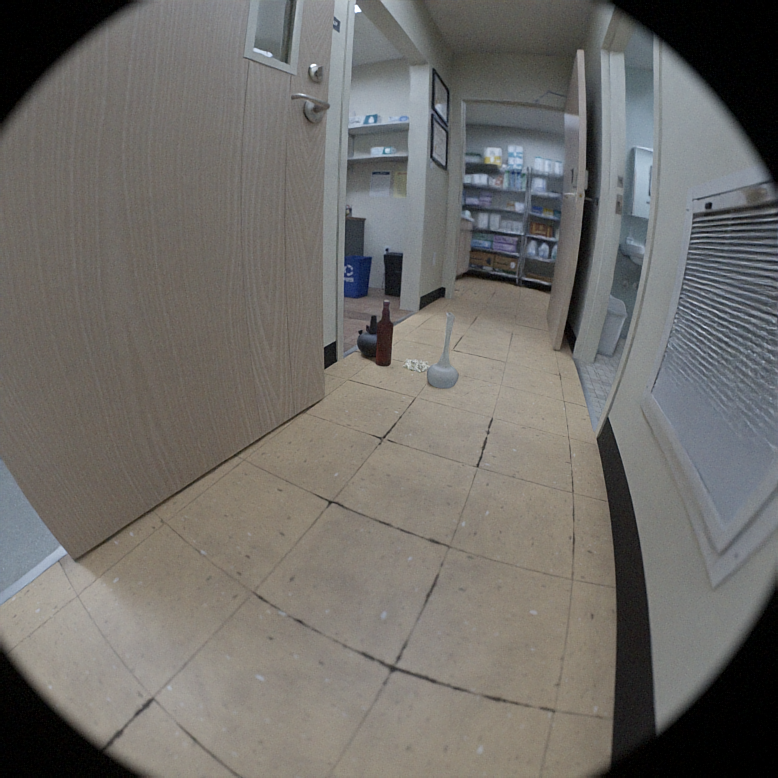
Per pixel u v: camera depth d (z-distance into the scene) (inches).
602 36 30.15
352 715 12.82
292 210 31.74
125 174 15.79
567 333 85.34
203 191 22.24
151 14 9.91
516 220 167.14
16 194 9.58
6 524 18.37
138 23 9.72
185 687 12.57
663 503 17.74
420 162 76.71
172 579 20.19
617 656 13.60
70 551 17.82
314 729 11.74
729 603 7.13
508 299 129.47
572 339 76.03
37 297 13.36
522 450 38.03
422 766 9.60
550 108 71.54
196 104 17.48
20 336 12.86
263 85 21.44
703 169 13.69
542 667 14.69
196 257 24.27
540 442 39.49
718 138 10.73
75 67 8.53
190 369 27.24
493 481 33.16
